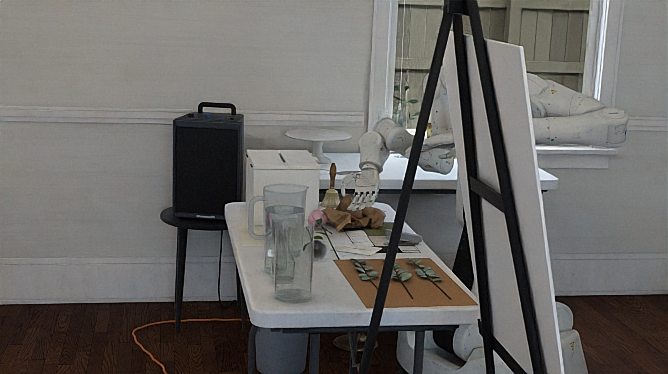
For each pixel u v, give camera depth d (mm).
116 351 4181
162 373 3974
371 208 3433
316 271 2859
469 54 1904
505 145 1798
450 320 2590
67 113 4559
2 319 4503
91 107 4581
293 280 2767
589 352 4388
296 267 2890
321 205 3661
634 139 5068
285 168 3326
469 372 3240
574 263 5143
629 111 5032
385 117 3281
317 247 2956
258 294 2636
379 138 3229
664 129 5071
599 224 5135
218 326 4519
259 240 3163
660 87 5033
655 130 5064
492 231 2000
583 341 4520
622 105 5019
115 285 4770
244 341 4350
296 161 3405
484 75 1790
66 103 4569
